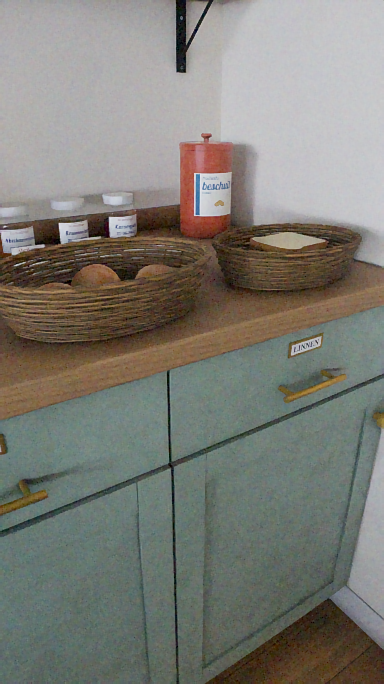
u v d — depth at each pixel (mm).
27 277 676
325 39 881
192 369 641
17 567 597
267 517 874
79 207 954
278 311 682
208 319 654
